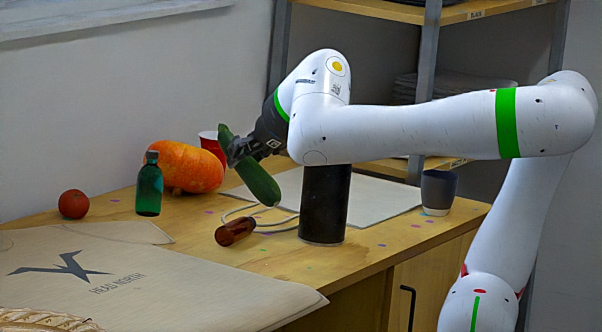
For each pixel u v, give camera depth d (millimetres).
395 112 2985
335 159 3012
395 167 4152
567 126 2889
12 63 3433
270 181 3305
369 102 4827
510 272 3160
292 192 3903
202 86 4057
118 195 3757
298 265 3377
